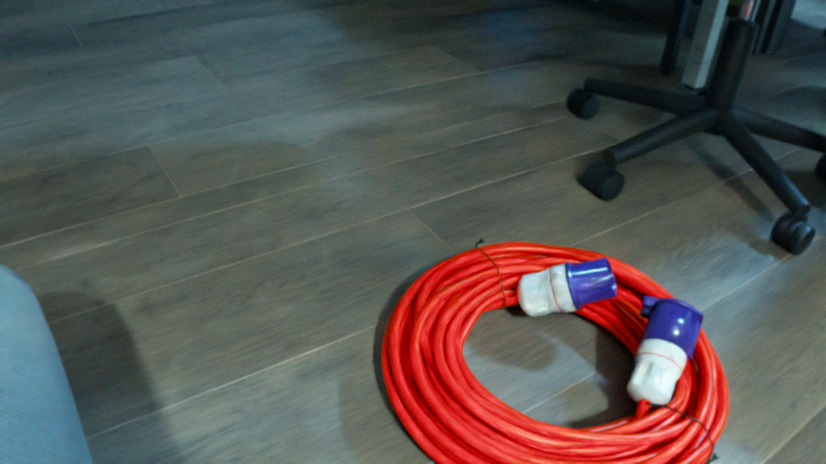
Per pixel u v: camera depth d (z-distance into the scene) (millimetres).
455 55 1552
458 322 719
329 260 883
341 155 1120
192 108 1244
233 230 926
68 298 788
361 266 876
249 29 1636
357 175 1069
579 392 713
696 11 2071
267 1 1845
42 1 1808
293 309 799
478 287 758
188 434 638
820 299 867
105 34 1577
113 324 757
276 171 1066
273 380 705
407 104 1306
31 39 1540
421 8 1857
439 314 742
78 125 1167
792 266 928
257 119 1217
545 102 1356
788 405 705
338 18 1741
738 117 1099
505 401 699
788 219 947
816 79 1628
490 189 1056
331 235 929
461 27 1733
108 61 1429
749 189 1110
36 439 168
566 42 1689
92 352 718
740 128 1051
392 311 746
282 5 1818
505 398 702
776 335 802
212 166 1068
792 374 746
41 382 195
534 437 581
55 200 963
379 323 788
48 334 235
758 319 827
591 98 1270
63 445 178
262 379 705
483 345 767
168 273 840
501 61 1538
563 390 716
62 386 220
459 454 576
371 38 1619
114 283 817
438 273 765
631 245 950
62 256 854
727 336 798
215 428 647
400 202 1010
